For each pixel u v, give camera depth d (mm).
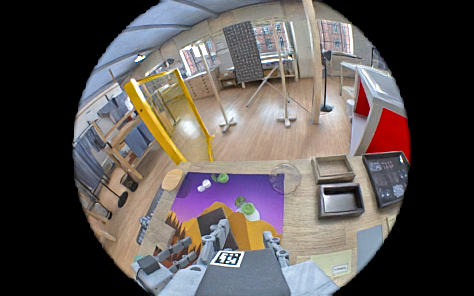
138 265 119
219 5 1895
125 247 906
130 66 3455
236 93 3567
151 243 331
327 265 185
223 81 4184
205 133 2023
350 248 188
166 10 1216
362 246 172
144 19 1091
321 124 1676
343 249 197
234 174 493
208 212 385
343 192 307
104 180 2269
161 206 457
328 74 3326
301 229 288
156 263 131
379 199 215
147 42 2354
